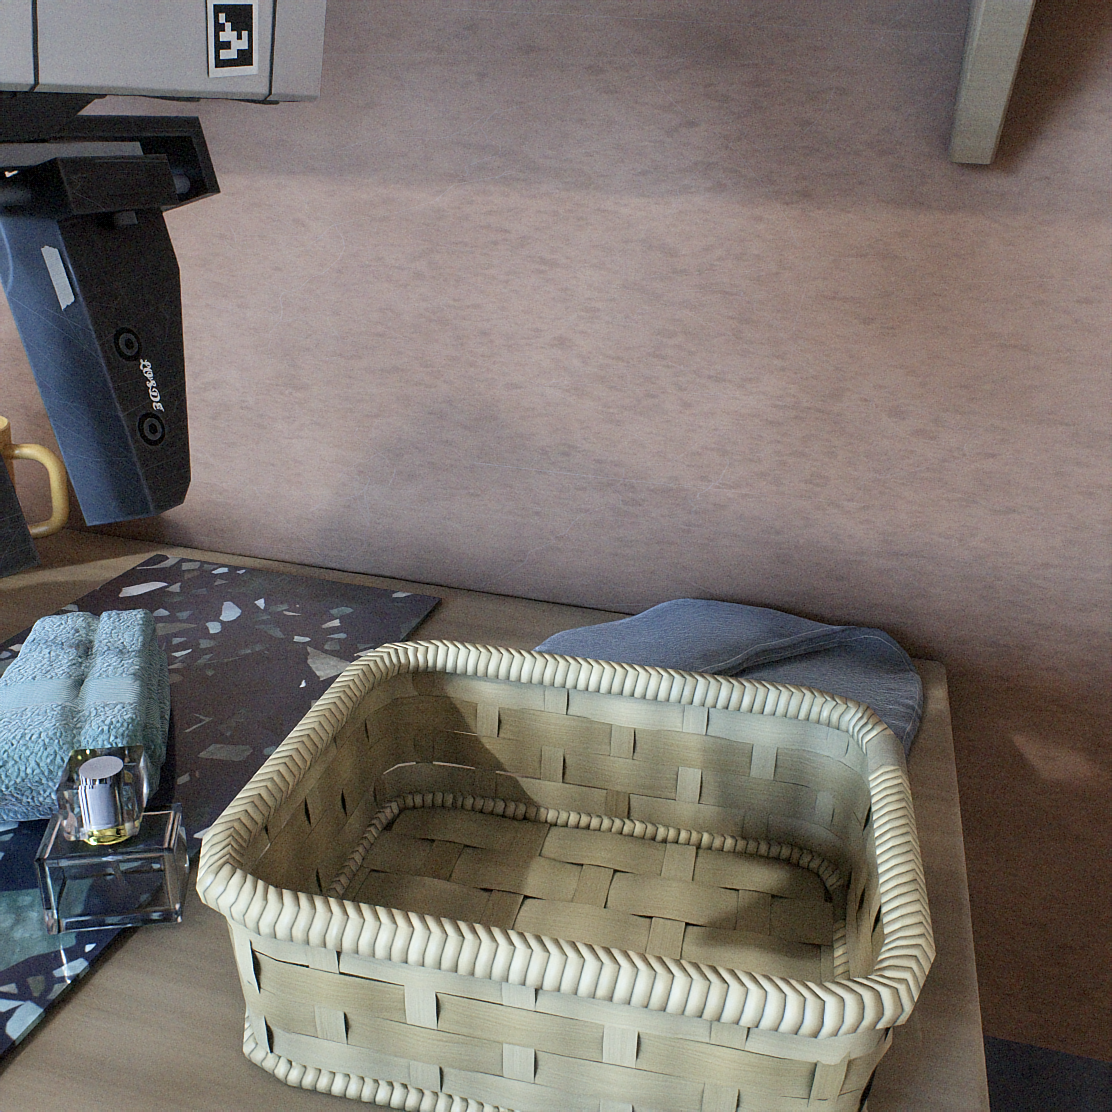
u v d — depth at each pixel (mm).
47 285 252
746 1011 260
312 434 662
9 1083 314
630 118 547
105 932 370
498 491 641
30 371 703
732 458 594
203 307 652
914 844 321
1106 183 498
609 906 394
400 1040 301
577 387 605
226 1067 323
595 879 407
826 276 547
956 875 422
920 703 542
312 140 596
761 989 262
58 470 647
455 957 273
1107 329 520
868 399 563
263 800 329
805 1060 272
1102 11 475
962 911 402
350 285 620
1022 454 551
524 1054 293
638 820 434
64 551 695
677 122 541
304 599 632
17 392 712
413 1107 308
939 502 572
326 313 631
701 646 569
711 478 602
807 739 410
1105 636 572
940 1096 323
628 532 627
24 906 380
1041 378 536
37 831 420
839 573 600
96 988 350
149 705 458
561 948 272
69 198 240
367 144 589
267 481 683
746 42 520
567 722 428
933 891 412
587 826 435
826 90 517
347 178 599
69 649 475
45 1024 335
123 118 263
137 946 369
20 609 612
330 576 673
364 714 418
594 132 554
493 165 574
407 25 561
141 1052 327
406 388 634
